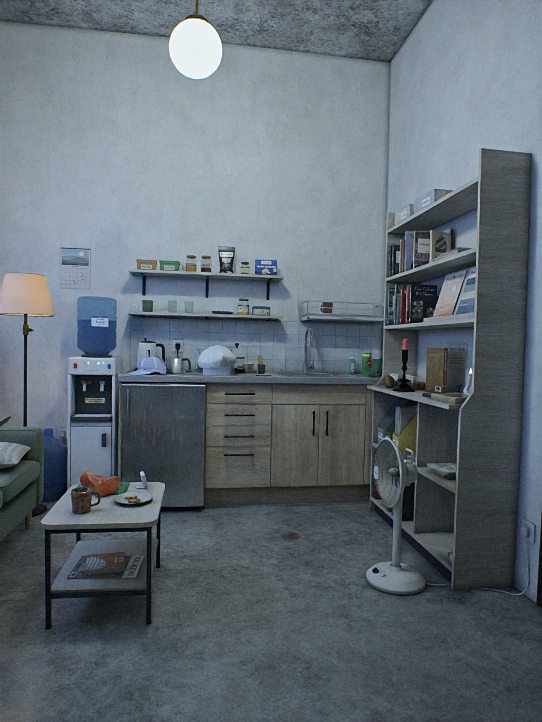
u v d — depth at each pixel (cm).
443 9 304.6
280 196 382.6
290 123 381.6
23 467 261.8
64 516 191.8
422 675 164.7
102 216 363.2
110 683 157.2
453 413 268.3
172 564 245.4
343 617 200.3
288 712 146.6
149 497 214.6
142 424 314.7
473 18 270.3
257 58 375.8
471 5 272.3
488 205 219.5
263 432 330.8
